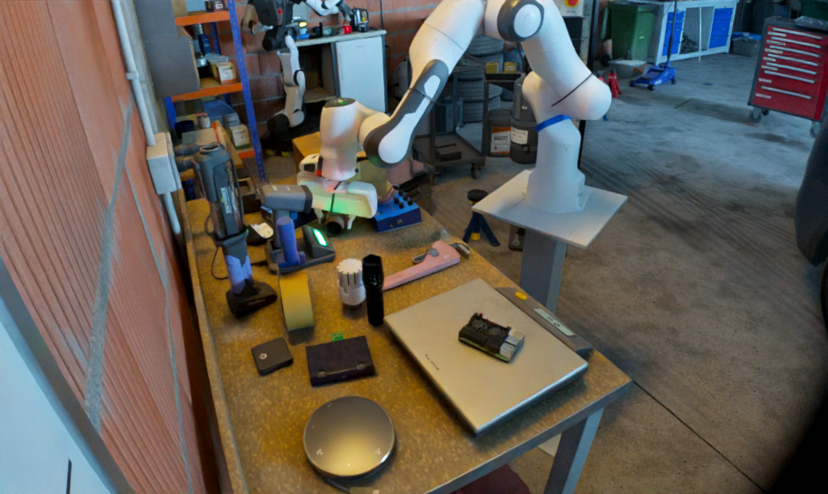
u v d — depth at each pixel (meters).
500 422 0.609
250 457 0.607
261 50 4.642
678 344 1.730
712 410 1.433
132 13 1.296
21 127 0.241
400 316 0.782
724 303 1.898
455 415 0.645
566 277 2.198
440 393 0.663
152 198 0.873
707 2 6.023
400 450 0.602
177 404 0.520
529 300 0.824
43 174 0.262
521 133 2.240
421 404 0.668
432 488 0.549
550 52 1.048
